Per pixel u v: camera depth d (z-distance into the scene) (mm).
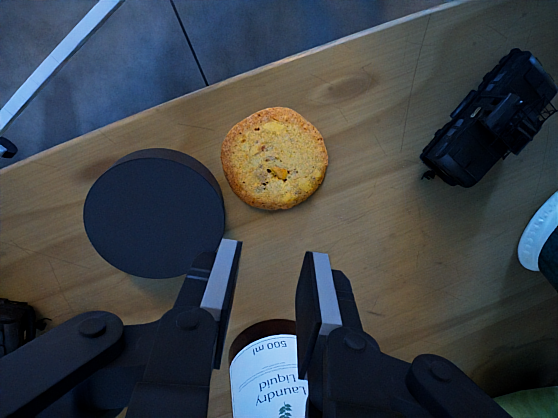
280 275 276
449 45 231
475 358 353
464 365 354
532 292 332
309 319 95
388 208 269
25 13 880
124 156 217
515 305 334
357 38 220
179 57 987
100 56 951
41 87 790
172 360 69
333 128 239
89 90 978
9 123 804
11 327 220
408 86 237
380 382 72
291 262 273
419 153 257
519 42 238
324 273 107
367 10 1022
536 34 238
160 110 217
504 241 301
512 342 354
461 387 74
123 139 219
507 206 288
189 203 209
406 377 79
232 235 256
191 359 70
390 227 276
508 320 340
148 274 222
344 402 66
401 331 320
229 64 1017
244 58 1017
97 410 75
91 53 945
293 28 1009
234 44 999
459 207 280
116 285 256
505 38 235
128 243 212
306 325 98
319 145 236
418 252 290
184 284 98
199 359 70
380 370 75
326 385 71
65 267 244
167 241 216
